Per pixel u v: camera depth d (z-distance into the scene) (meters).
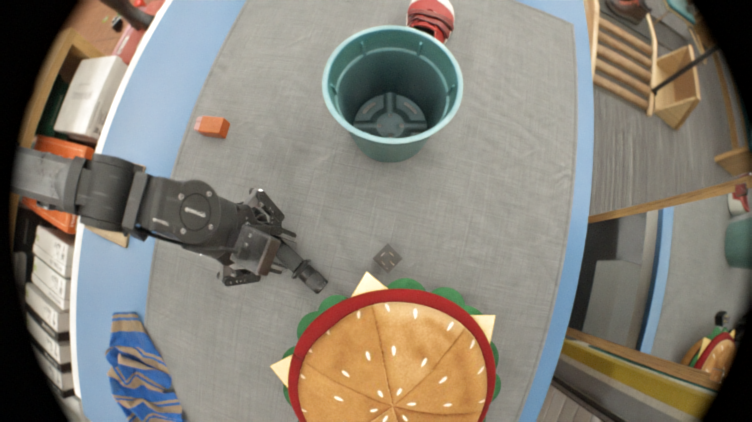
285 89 0.534
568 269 0.506
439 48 0.379
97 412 0.455
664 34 1.615
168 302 0.492
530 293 0.500
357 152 0.522
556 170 0.523
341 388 0.377
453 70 0.379
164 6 0.568
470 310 0.437
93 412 0.454
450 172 0.520
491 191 0.517
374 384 0.373
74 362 0.470
